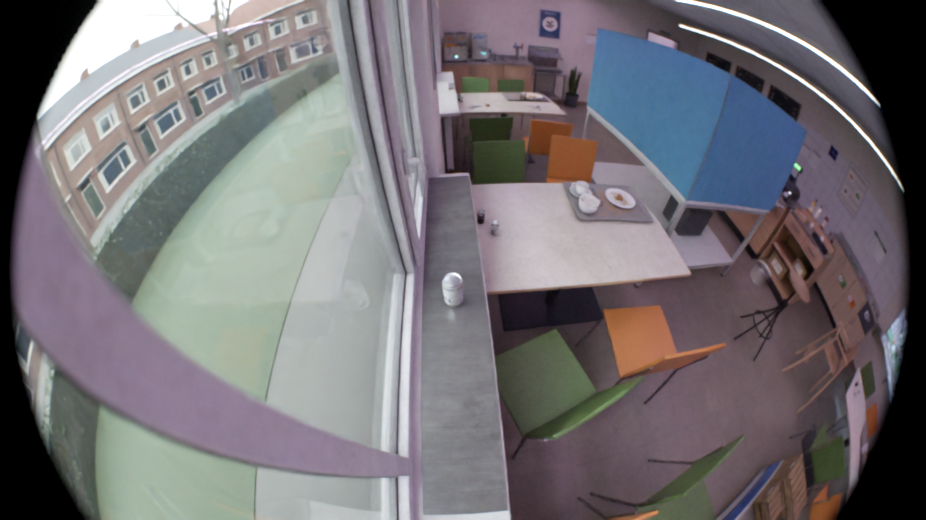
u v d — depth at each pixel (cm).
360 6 36.4
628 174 275.4
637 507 74.5
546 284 119.4
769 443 93.6
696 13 210.6
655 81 131.9
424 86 109.2
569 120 438.0
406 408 68.9
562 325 187.6
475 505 55.3
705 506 62.8
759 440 100.0
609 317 137.7
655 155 156.1
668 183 148.6
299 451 19.2
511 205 155.2
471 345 85.7
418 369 81.2
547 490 119.5
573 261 127.2
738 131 92.2
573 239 136.6
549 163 215.7
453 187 140.3
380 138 60.8
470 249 111.8
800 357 127.7
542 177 307.7
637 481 113.2
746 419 115.9
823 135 114.0
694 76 96.0
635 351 123.6
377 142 61.5
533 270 124.7
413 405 74.0
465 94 307.0
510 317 191.9
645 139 163.1
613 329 133.0
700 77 91.7
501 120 228.2
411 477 59.0
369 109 54.9
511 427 145.9
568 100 483.7
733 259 187.0
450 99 245.0
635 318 135.9
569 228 142.0
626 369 118.2
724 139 98.1
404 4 72.6
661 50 113.3
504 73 420.2
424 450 65.5
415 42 92.8
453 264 107.1
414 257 98.7
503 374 122.3
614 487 114.0
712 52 308.7
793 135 78.4
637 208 152.8
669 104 126.9
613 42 160.9
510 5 357.2
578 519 105.1
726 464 100.2
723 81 76.4
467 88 354.1
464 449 65.5
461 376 79.3
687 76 101.6
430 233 118.7
